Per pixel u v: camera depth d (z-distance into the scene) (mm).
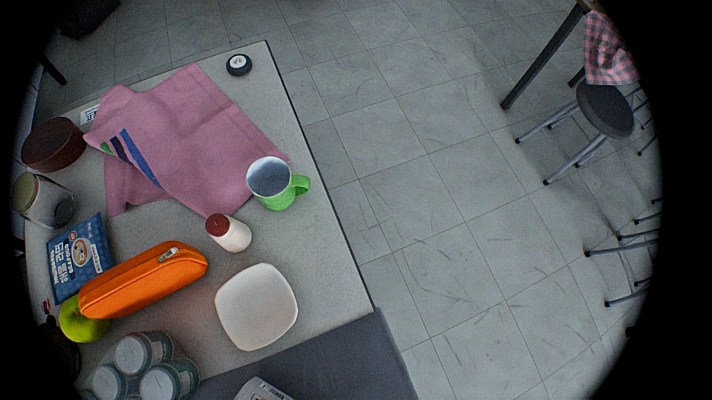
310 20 1855
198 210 567
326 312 517
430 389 1107
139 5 1957
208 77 708
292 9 1897
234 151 631
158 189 597
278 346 495
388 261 1297
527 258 1303
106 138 634
